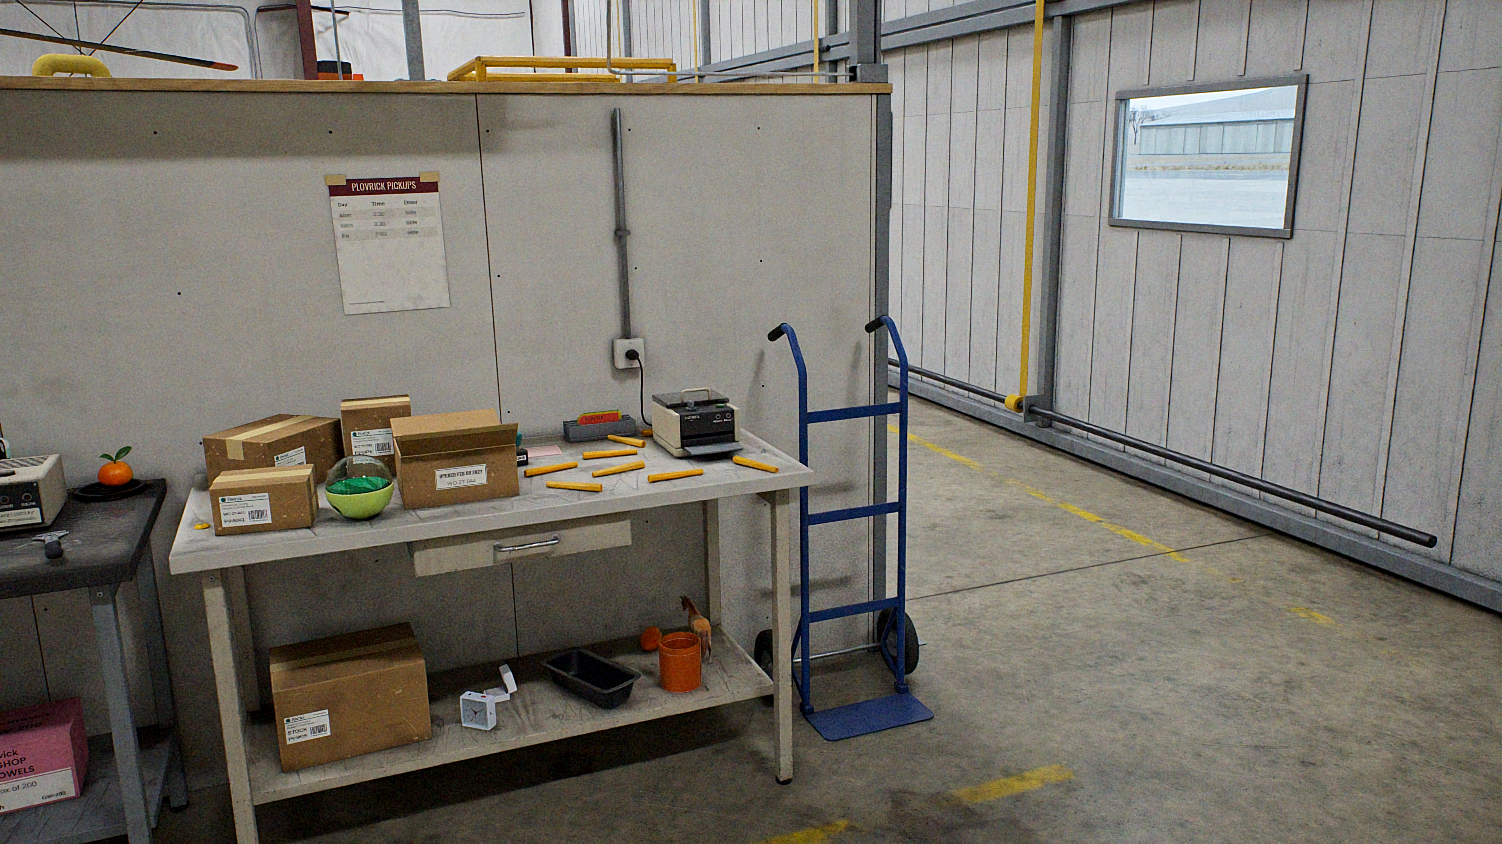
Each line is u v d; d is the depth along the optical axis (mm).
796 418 3606
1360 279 4545
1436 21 4145
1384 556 4487
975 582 4513
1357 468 4651
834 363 3616
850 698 3580
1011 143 6631
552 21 17512
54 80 2670
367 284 3030
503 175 3104
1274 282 4935
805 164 3432
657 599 3558
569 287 3239
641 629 3559
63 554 2377
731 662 3292
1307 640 3942
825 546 3750
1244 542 4910
